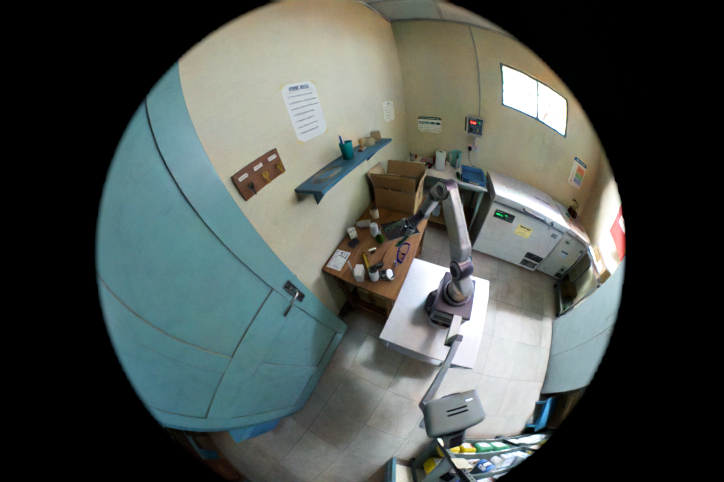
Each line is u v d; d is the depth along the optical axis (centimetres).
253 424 47.1
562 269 93.3
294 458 54.0
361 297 142.1
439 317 63.5
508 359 87.8
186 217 24.0
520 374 71.1
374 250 98.2
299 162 62.3
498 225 128.0
